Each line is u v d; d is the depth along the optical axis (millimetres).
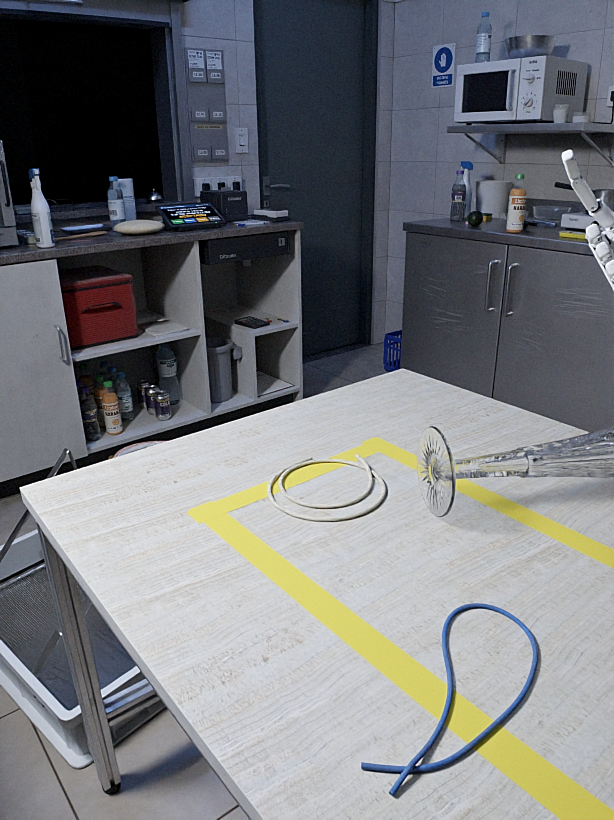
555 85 2477
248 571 759
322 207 3558
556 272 2317
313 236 3581
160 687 603
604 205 684
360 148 3599
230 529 844
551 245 2285
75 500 919
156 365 3030
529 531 827
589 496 906
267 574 753
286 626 669
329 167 3502
